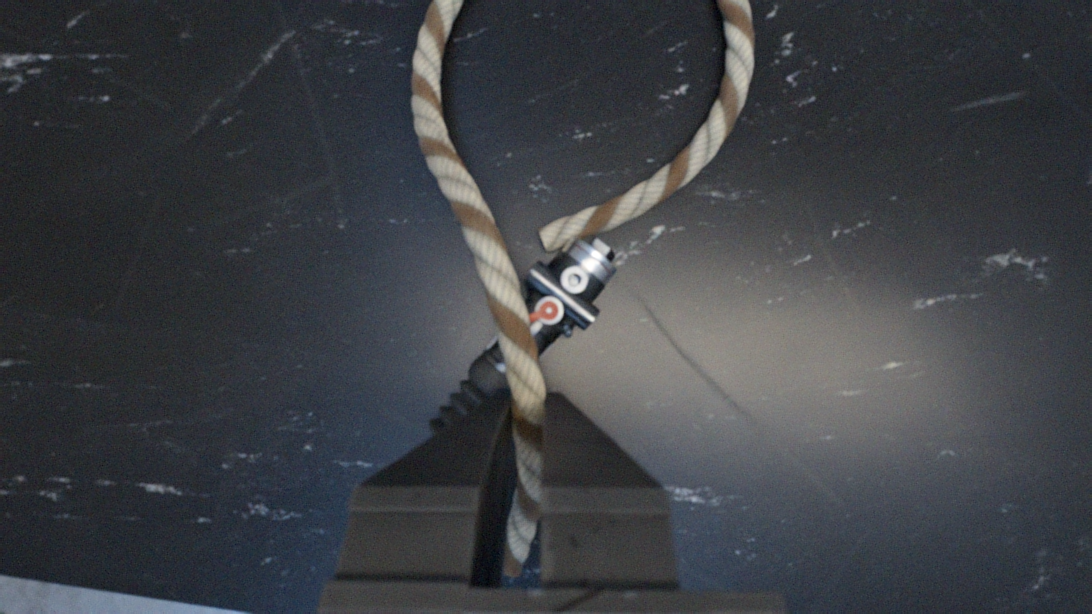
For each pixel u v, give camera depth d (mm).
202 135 265
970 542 250
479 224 196
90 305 261
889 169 259
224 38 267
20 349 260
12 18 269
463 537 112
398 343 258
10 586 256
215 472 256
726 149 261
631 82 263
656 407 255
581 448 142
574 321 229
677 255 259
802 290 257
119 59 267
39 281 262
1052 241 257
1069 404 252
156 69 267
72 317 261
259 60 266
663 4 265
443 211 261
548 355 257
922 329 255
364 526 114
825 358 255
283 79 266
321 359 258
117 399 258
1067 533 249
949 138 260
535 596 100
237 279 261
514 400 196
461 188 203
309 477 255
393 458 255
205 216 262
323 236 261
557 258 240
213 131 265
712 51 264
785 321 256
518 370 190
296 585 253
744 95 252
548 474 124
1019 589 248
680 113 262
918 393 254
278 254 261
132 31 268
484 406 186
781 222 259
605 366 256
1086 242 256
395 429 256
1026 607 248
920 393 254
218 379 258
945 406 253
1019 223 257
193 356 259
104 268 262
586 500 115
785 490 252
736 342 256
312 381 258
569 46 265
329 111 264
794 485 252
